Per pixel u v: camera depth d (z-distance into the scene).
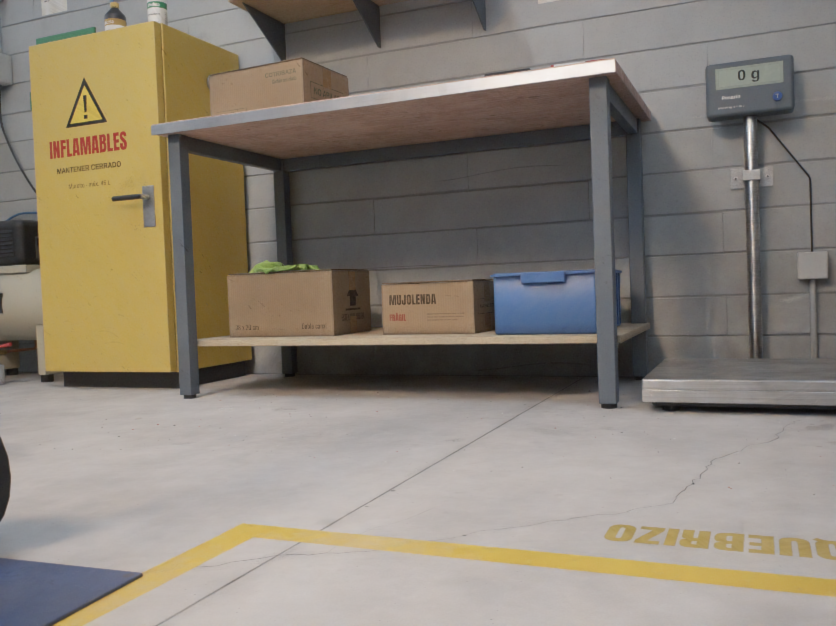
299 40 3.054
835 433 1.594
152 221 2.731
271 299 2.555
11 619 0.801
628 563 0.904
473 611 0.793
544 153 2.707
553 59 2.681
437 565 0.927
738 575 0.856
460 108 2.275
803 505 1.110
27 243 3.285
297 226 3.091
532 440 1.640
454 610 0.797
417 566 0.927
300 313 2.521
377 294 2.972
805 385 1.780
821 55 2.374
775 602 0.787
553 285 2.157
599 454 1.485
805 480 1.243
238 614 0.808
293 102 2.447
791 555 0.911
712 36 2.488
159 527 1.123
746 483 1.239
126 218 2.778
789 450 1.457
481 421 1.891
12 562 0.972
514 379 2.692
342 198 3.011
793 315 2.432
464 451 1.557
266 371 3.175
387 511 1.160
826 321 2.398
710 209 2.511
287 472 1.435
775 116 2.429
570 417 1.899
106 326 2.834
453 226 2.844
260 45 3.120
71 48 2.842
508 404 2.141
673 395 1.890
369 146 2.826
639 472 1.335
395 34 2.899
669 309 2.572
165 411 2.255
